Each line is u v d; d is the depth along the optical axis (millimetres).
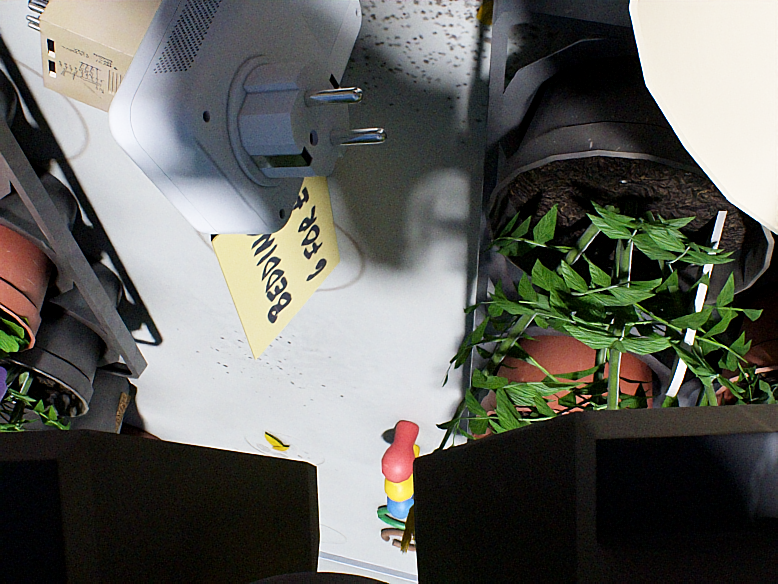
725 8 194
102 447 64
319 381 744
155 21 331
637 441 57
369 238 549
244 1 324
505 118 362
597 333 274
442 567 107
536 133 329
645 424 59
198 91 305
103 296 610
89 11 388
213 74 310
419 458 117
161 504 74
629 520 57
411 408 744
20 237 553
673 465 57
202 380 804
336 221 543
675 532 57
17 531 57
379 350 671
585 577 61
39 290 564
